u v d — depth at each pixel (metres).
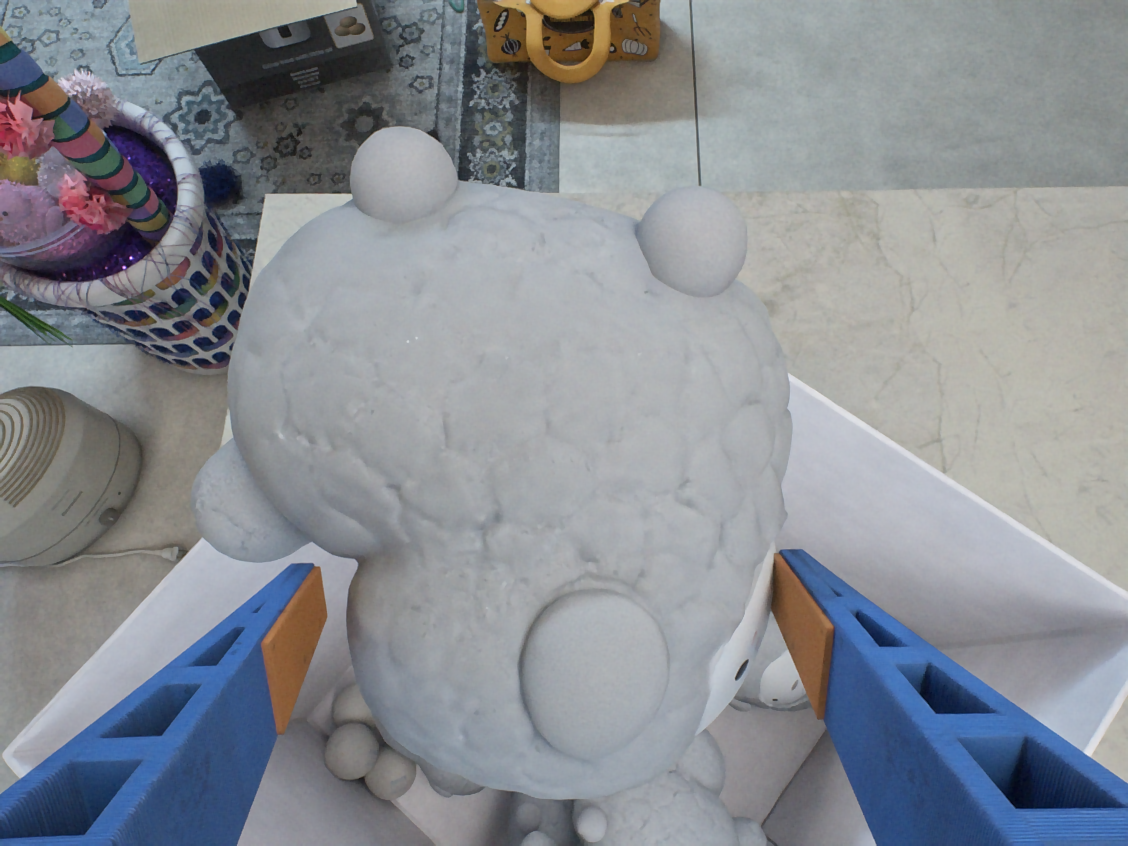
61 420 1.307
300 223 0.754
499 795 0.580
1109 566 0.604
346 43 1.709
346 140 1.748
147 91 1.831
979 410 0.649
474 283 0.104
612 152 1.688
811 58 1.725
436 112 1.754
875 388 0.661
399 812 0.577
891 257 0.698
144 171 1.281
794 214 0.719
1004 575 0.346
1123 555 0.606
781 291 0.695
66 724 0.328
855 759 0.098
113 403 1.586
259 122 1.781
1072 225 0.695
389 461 0.105
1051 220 0.698
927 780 0.079
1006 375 0.657
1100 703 0.291
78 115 0.984
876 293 0.688
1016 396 0.650
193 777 0.084
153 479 1.529
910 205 0.713
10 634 1.453
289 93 1.793
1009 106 1.650
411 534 0.109
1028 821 0.068
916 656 0.094
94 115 1.080
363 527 0.114
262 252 0.747
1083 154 1.602
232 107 1.788
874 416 0.654
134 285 1.182
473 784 0.524
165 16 1.312
